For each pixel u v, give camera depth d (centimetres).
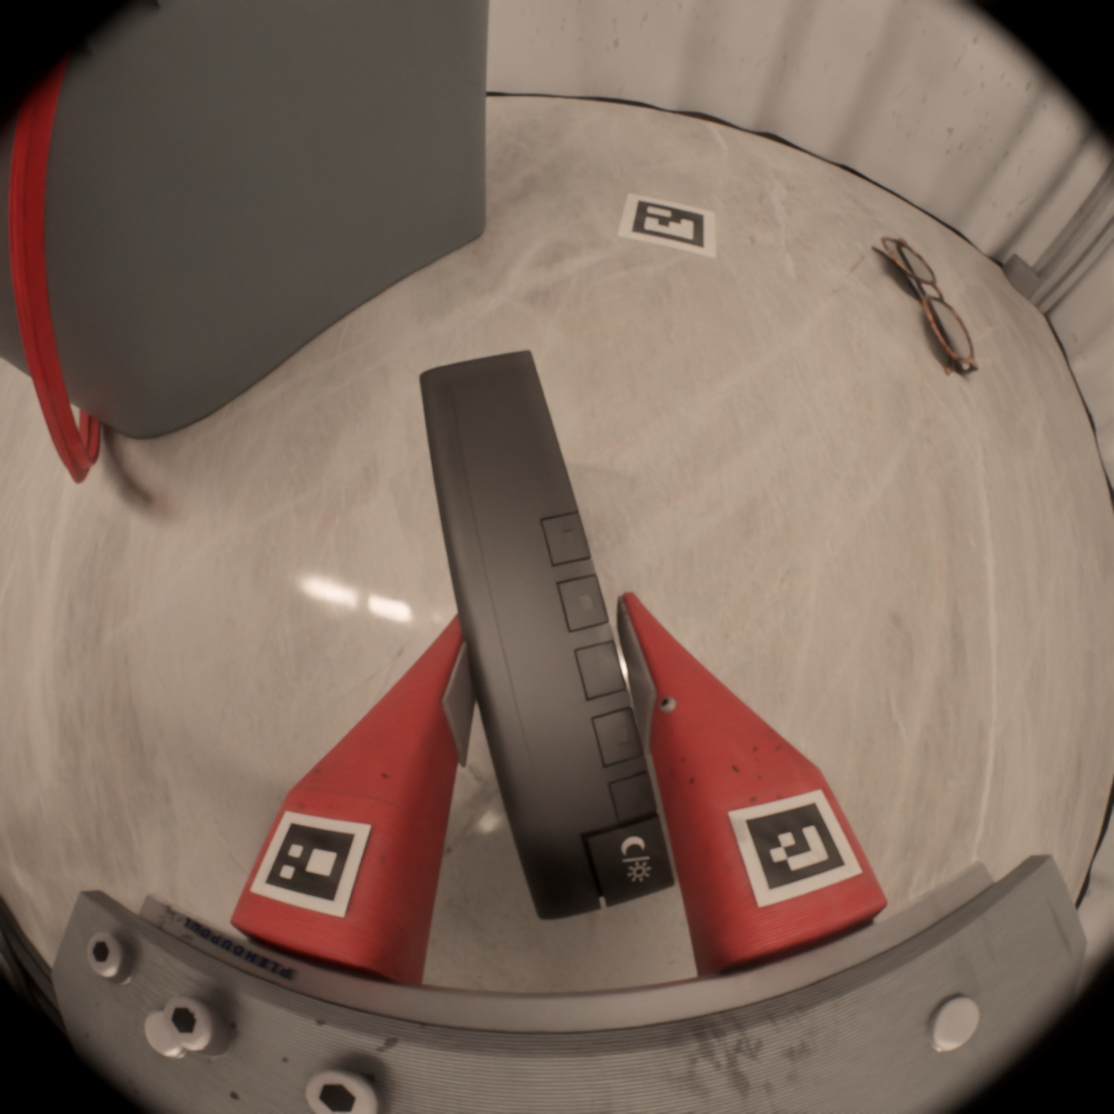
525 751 8.3
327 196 13.3
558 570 9.3
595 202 22.9
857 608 15.9
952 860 12.0
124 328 10.9
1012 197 17.2
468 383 10.6
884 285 21.8
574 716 8.5
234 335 15.7
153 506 17.4
